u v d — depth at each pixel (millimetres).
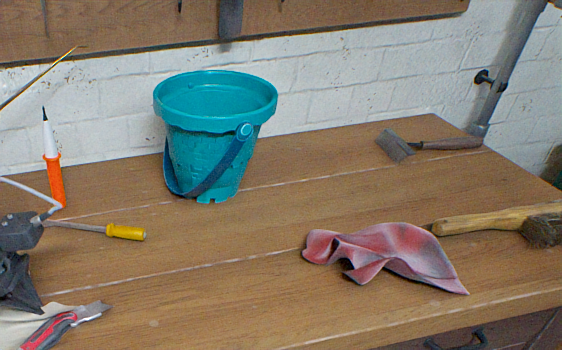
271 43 1031
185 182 962
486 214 872
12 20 871
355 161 1083
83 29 908
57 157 905
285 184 1024
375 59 1112
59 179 937
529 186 996
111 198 1004
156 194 1010
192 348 719
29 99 989
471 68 1189
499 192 984
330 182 1025
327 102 1157
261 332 738
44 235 921
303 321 751
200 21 948
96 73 987
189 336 736
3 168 1075
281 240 893
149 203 987
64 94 999
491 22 1119
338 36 1055
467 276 813
